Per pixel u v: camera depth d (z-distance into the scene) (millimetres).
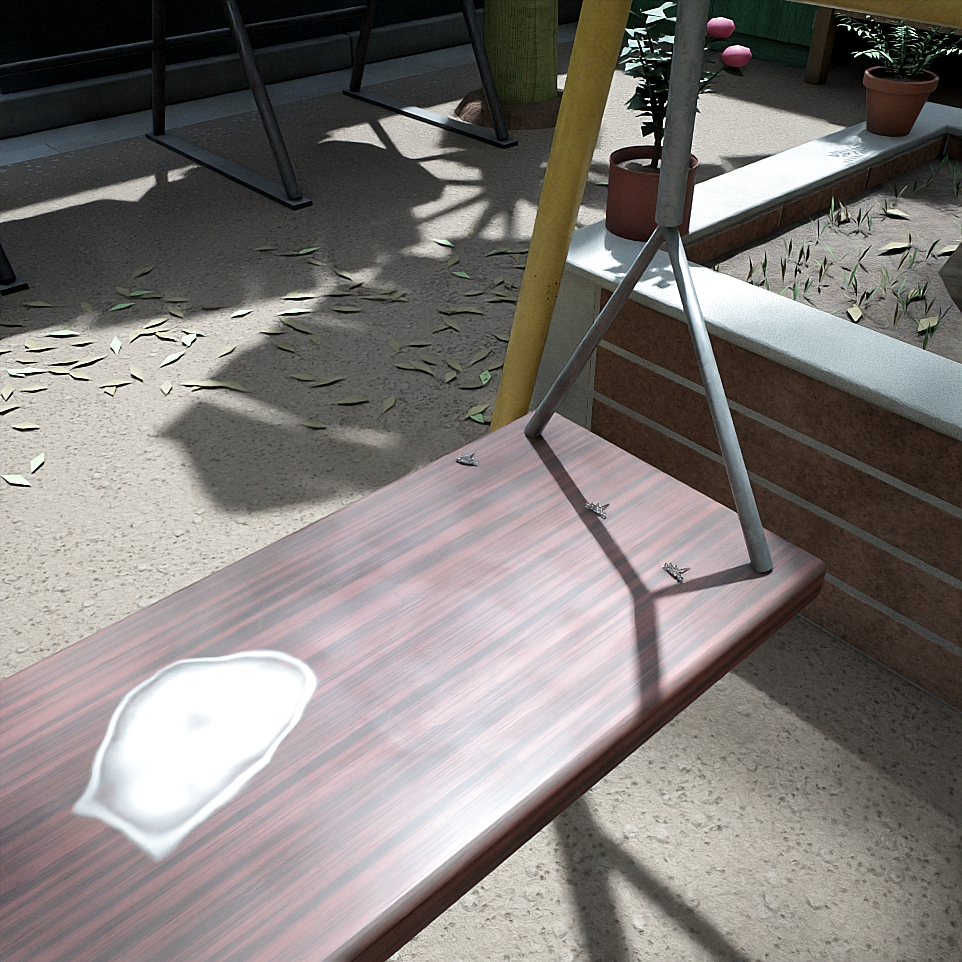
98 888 328
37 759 371
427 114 2668
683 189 404
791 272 1223
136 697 396
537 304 1006
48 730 382
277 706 390
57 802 355
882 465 927
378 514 493
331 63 3079
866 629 1026
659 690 399
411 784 361
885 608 996
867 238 1316
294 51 2974
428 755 372
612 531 482
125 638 423
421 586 449
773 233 1330
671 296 1052
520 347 1054
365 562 463
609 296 1110
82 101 2618
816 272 1227
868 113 1518
